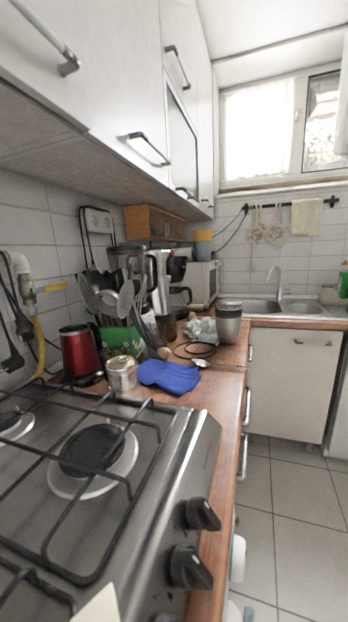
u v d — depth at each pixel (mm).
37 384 552
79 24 366
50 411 460
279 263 1587
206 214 1396
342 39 1197
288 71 1422
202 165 1236
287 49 1257
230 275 1717
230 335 842
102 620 172
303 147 1527
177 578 204
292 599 788
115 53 462
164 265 1008
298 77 1423
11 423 381
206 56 1212
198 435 377
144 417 434
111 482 304
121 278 764
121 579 210
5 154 461
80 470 304
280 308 1378
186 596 218
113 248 786
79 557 228
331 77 1404
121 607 177
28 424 420
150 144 569
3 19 249
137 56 545
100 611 178
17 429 407
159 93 675
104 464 313
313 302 1459
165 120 731
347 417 1172
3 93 291
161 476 314
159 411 449
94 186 719
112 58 454
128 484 269
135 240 1169
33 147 442
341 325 1046
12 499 288
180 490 278
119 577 212
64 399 499
